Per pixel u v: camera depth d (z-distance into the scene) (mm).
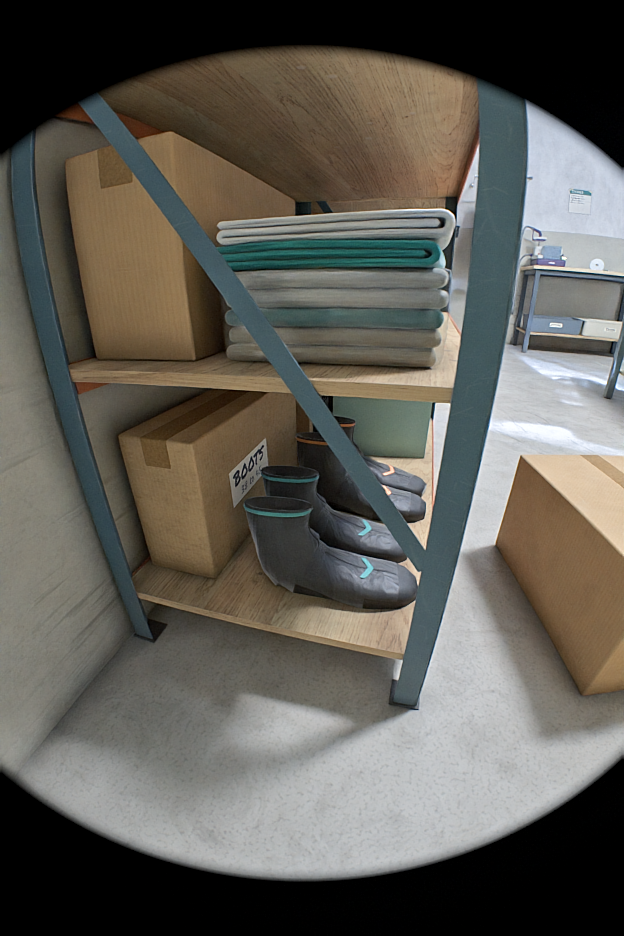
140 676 607
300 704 566
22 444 444
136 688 586
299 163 773
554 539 663
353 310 392
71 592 542
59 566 518
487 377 317
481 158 245
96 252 423
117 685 589
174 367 431
